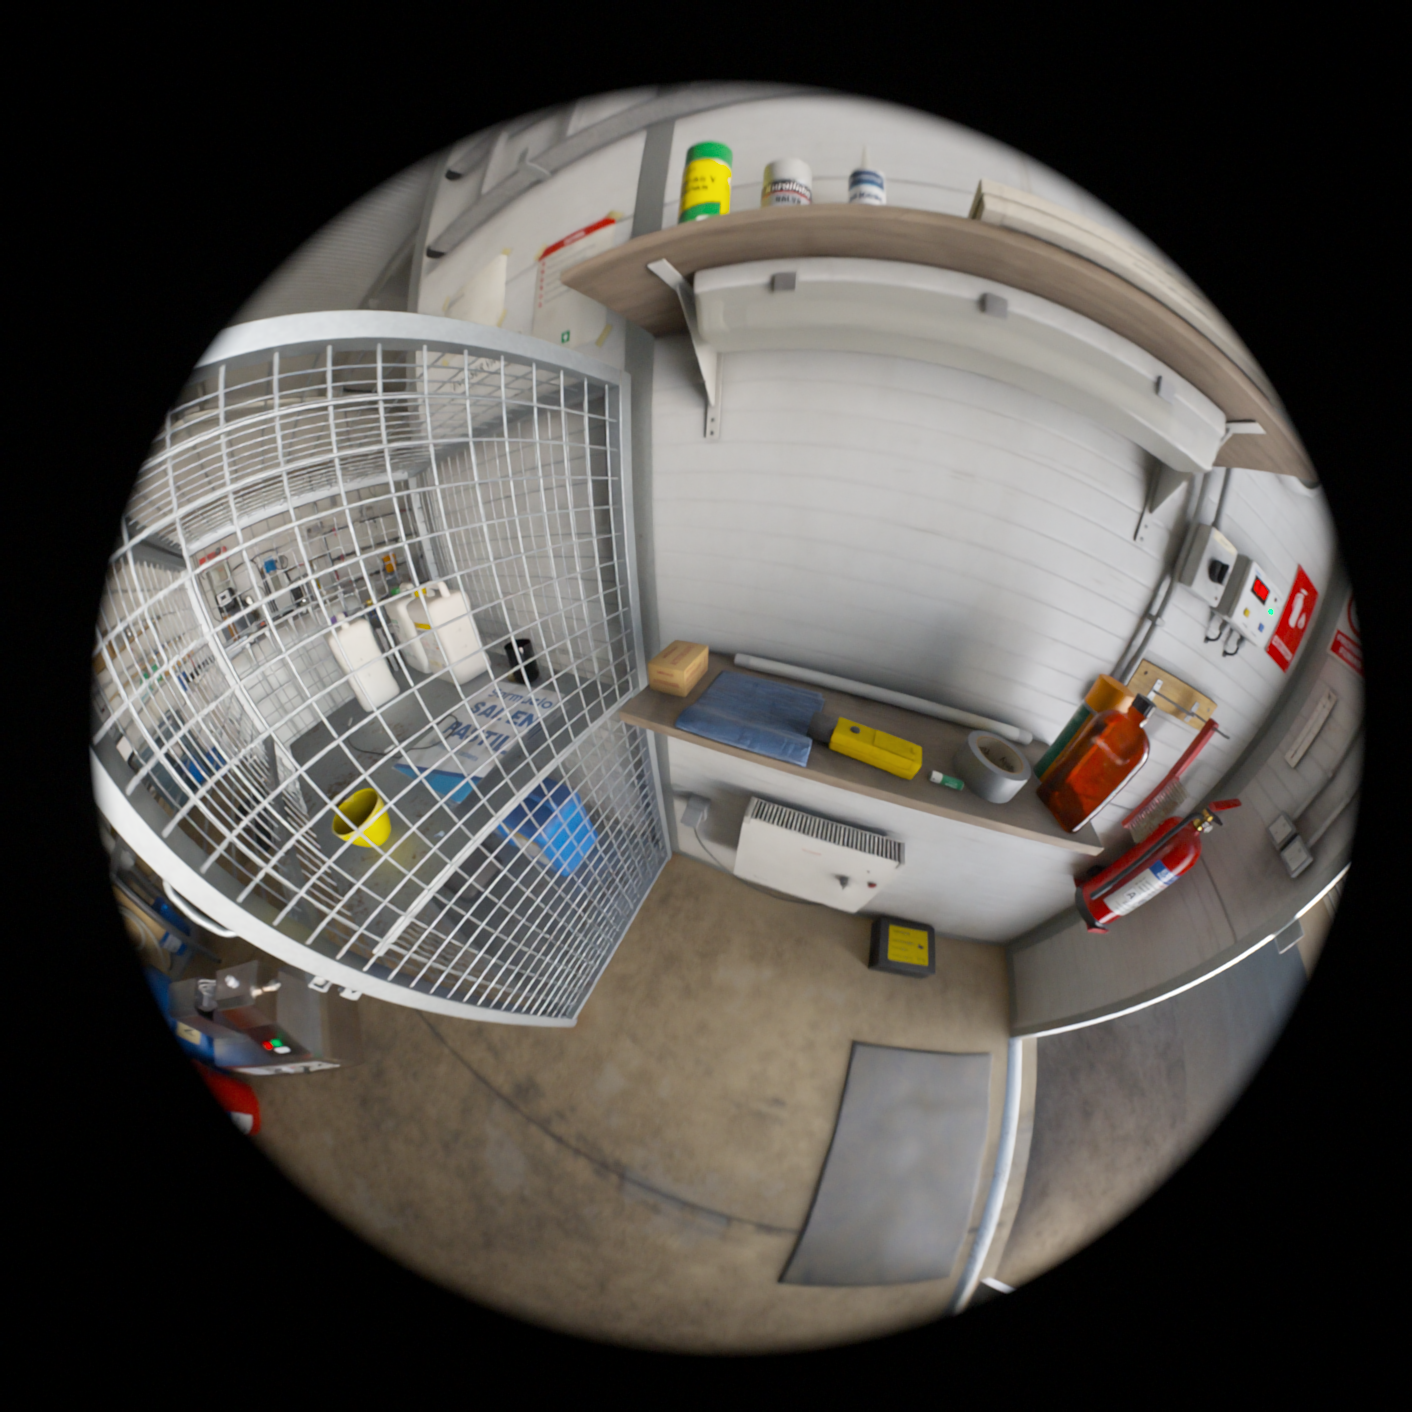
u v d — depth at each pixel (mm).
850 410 318
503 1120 415
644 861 1213
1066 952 602
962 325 138
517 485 562
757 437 385
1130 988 306
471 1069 516
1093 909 465
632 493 483
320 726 529
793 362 298
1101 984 406
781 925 1080
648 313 246
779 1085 629
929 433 297
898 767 377
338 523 1771
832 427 341
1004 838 624
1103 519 238
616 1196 299
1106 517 233
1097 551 266
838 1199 296
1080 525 263
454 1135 308
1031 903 713
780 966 954
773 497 434
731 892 1186
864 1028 759
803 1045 731
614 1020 767
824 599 503
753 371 322
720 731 418
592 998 815
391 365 120
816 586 495
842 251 113
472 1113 396
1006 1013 692
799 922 1089
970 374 221
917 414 287
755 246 123
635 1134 479
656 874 1172
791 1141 478
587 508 414
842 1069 656
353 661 523
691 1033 761
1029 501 286
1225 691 194
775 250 126
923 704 496
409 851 345
